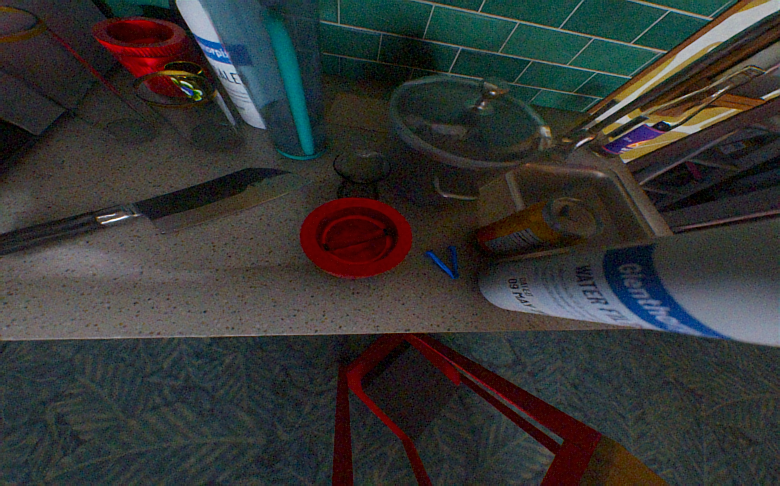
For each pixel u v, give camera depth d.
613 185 0.407
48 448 0.715
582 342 1.149
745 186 1.626
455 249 0.280
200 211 0.254
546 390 1.017
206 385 0.845
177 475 0.730
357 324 0.230
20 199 0.236
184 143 0.302
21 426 0.728
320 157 0.327
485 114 0.208
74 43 0.287
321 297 0.236
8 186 0.240
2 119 0.236
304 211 0.281
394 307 0.243
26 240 0.204
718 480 0.956
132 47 0.266
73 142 0.277
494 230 0.247
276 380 0.885
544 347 1.107
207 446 0.771
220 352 0.899
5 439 0.710
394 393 0.727
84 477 0.699
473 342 1.066
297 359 0.928
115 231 0.236
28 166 0.254
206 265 0.234
